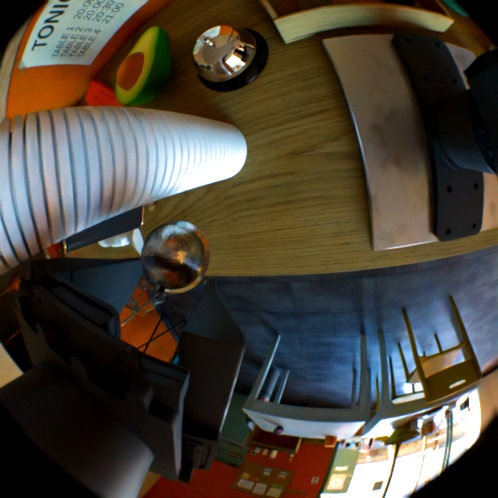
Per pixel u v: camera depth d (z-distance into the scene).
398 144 0.119
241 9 0.116
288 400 2.065
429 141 0.101
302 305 1.328
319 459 1.129
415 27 0.054
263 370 1.192
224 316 0.071
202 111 0.184
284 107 0.155
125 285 0.105
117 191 0.069
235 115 0.174
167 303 2.037
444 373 0.416
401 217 0.139
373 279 1.055
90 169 0.052
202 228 0.241
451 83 0.061
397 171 0.128
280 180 0.183
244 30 0.112
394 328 1.099
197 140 0.111
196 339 0.051
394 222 0.144
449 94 0.069
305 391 1.814
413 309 0.991
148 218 0.276
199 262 0.116
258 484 0.868
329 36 0.107
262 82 0.151
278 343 1.587
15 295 1.760
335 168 0.159
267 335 1.593
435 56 0.057
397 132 0.116
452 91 0.065
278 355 1.662
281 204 0.192
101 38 0.129
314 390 1.747
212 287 0.105
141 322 1.847
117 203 0.074
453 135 0.068
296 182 0.178
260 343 1.678
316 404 1.900
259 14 0.115
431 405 0.385
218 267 0.254
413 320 1.013
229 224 0.223
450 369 0.404
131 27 0.145
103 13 0.077
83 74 0.188
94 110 0.052
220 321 0.066
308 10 0.075
